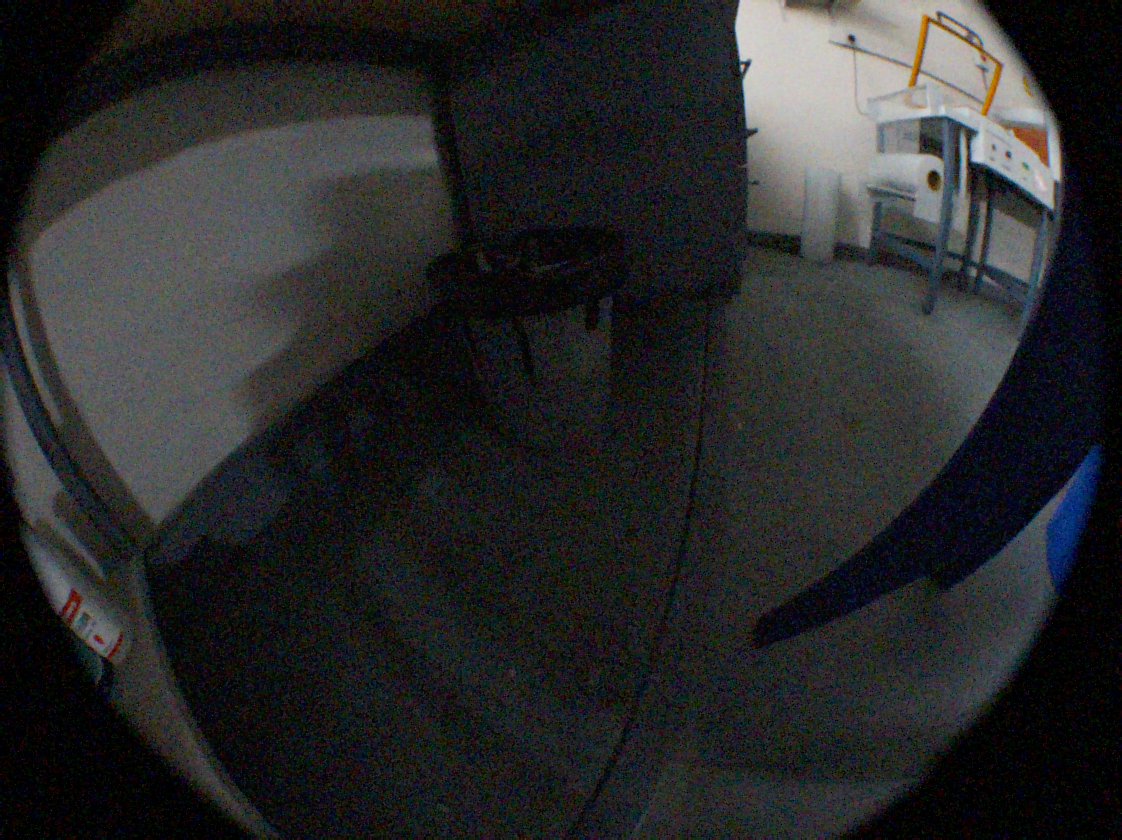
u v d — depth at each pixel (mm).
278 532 395
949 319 659
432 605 316
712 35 337
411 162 630
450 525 418
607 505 422
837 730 99
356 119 473
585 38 419
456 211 799
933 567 69
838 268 1152
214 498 264
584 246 539
